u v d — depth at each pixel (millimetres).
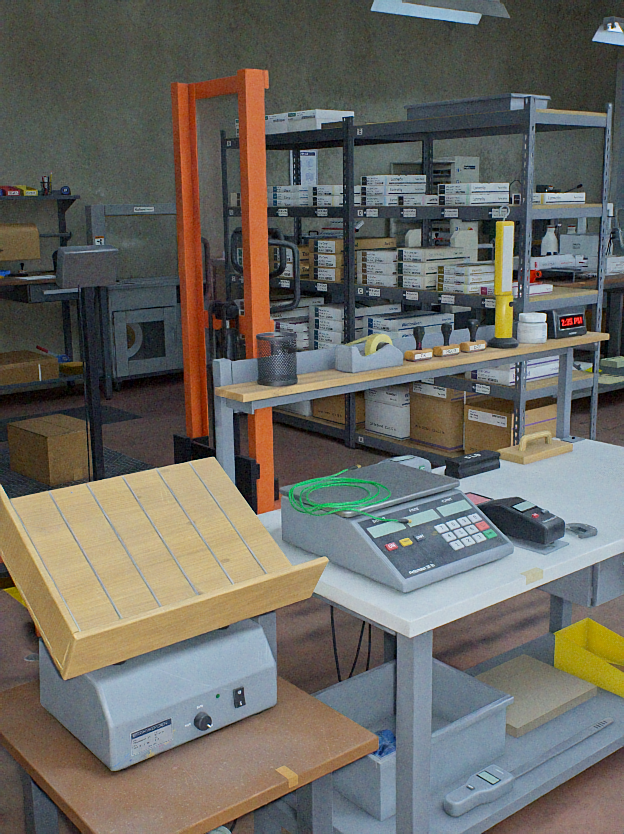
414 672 1657
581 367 6783
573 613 3346
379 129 5019
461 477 2322
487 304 4628
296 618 3341
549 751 2151
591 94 11062
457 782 2057
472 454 2389
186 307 3896
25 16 6929
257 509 3717
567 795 2337
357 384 2162
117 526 1650
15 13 6882
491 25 9876
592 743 2194
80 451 4803
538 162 10681
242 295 8502
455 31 9576
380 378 2067
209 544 1688
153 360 7353
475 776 2019
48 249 7322
